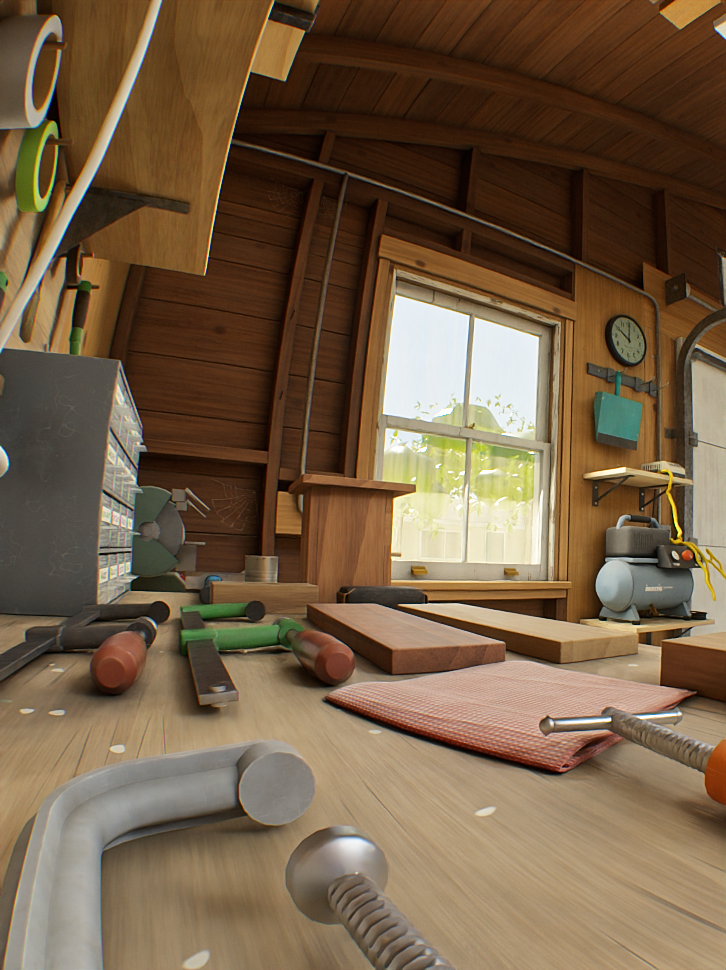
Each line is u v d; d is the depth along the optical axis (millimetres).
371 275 1694
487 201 2094
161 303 1338
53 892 61
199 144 489
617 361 2408
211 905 92
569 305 2216
